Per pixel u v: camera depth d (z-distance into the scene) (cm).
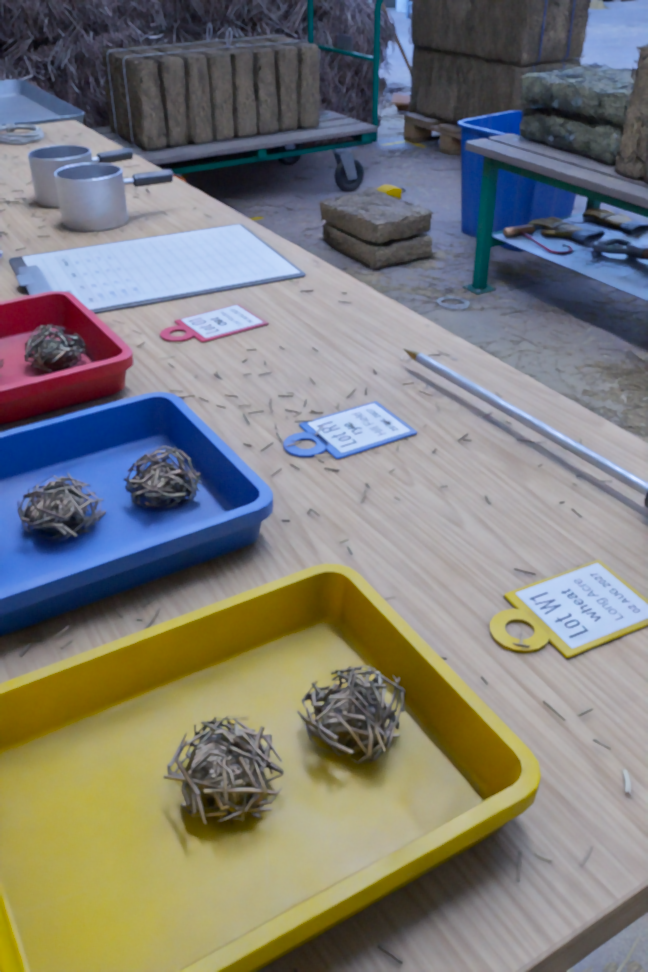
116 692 50.5
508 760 43.9
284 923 36.3
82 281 105.9
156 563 59.1
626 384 266.1
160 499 66.0
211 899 41.1
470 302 320.1
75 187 119.1
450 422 78.3
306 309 99.5
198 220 126.5
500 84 455.5
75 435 71.9
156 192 138.4
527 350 285.3
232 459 65.9
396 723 47.3
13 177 146.1
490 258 358.1
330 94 494.4
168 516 66.2
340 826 44.3
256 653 54.3
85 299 101.2
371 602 52.7
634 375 270.0
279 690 51.8
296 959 39.1
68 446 71.9
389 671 52.3
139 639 50.1
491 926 40.3
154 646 50.6
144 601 58.8
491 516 66.5
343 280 106.8
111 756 47.9
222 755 43.3
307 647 54.7
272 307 100.0
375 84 416.9
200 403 81.4
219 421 78.6
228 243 117.0
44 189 130.5
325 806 45.2
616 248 298.4
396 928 40.2
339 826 44.3
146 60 368.0
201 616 51.7
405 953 39.3
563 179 271.8
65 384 78.2
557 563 61.9
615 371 273.6
